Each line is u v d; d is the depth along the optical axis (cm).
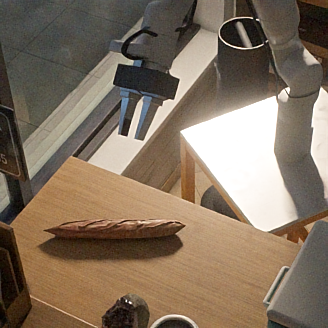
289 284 155.1
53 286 186.9
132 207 202.6
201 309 181.5
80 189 207.3
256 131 230.3
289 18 185.3
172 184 327.4
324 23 296.6
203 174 333.0
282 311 151.0
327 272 156.8
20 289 159.2
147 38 145.3
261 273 187.7
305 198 212.5
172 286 185.9
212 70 325.5
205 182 329.9
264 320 179.0
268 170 219.8
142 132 146.9
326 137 227.8
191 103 317.2
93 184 208.4
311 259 159.0
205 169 224.1
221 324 178.6
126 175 284.8
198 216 200.0
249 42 258.5
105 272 189.2
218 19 318.2
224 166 221.3
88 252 193.3
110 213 201.5
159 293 184.7
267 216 208.7
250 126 231.8
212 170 220.4
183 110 312.2
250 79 263.3
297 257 159.8
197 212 200.9
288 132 213.6
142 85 144.7
